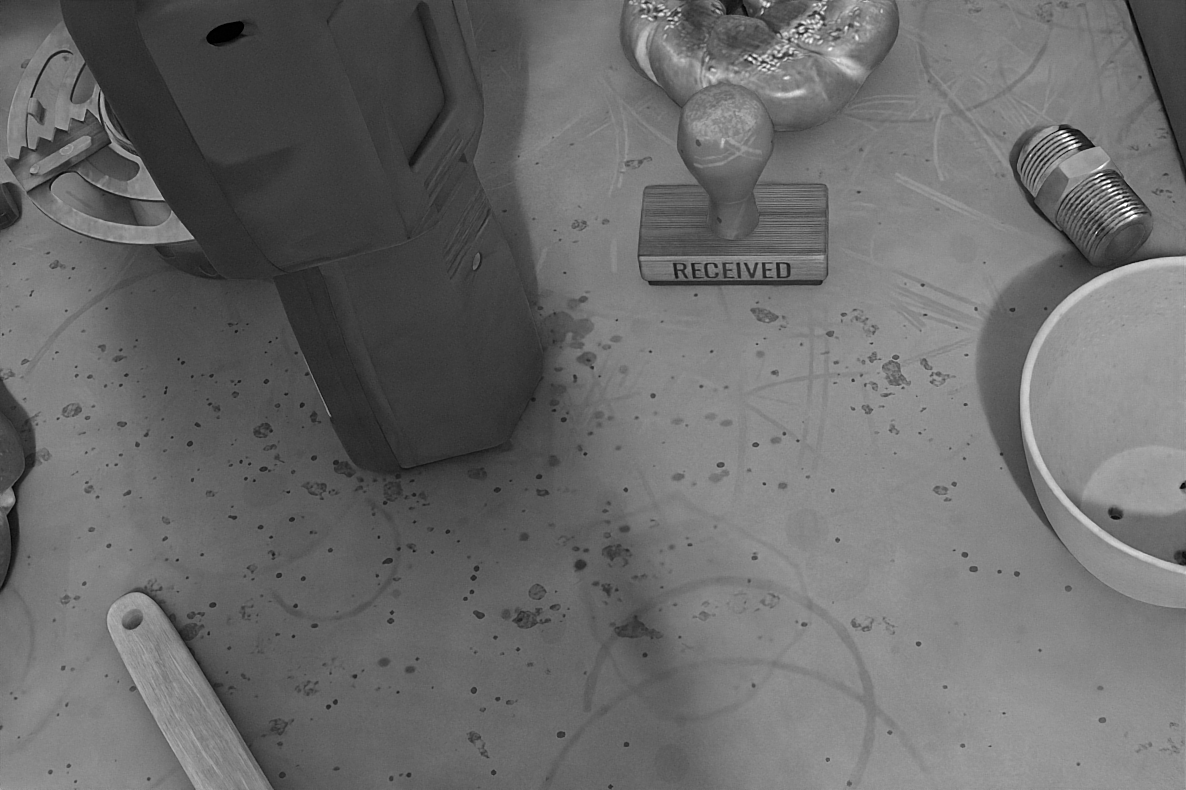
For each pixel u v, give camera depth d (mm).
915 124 542
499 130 567
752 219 497
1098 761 409
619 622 452
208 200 350
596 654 448
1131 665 423
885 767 417
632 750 430
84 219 491
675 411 490
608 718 436
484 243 427
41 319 548
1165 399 445
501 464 488
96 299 549
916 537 454
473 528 476
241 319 535
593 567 463
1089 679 423
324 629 464
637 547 465
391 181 367
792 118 521
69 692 463
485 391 459
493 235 431
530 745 435
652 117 560
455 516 480
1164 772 405
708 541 463
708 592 454
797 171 537
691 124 457
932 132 539
